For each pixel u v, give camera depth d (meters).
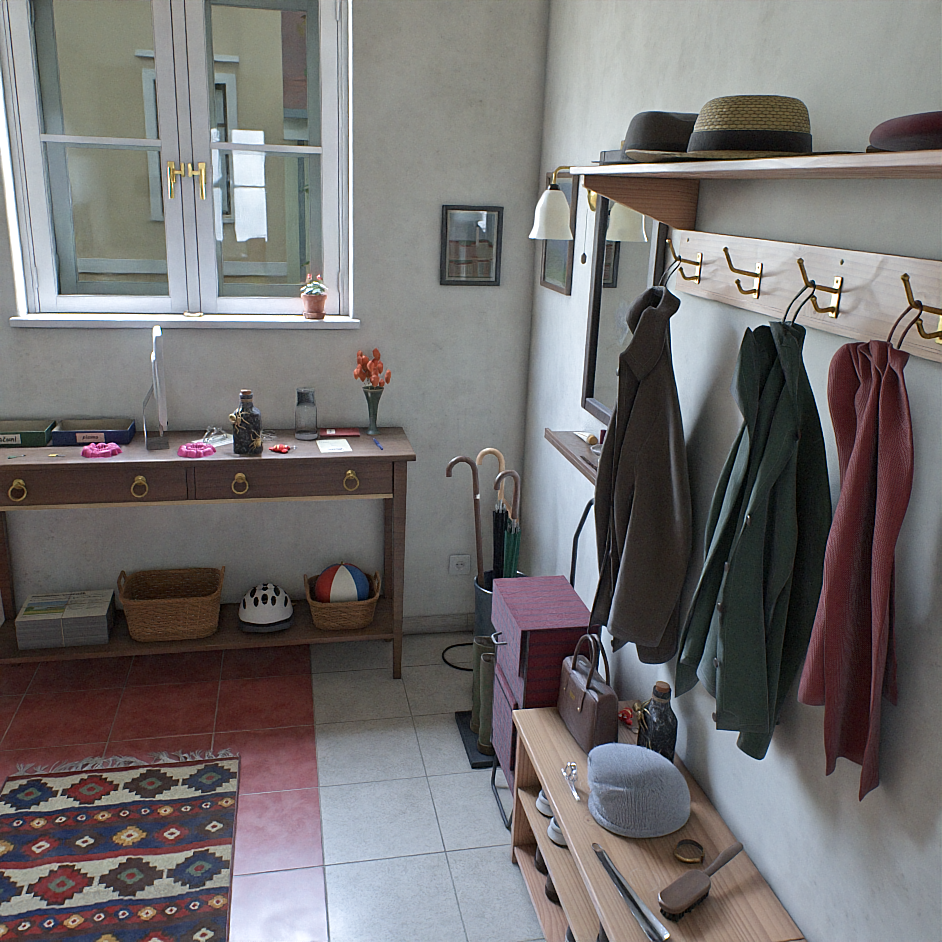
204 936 2.129
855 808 1.471
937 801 1.283
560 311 2.962
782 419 1.455
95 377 3.064
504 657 2.543
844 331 1.435
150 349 3.073
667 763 1.908
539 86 3.072
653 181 1.934
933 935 1.298
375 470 3.012
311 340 3.175
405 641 3.551
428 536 3.495
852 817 1.479
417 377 3.294
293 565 3.418
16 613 3.256
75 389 3.063
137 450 2.921
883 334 1.342
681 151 1.663
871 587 1.272
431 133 3.046
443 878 2.342
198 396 3.154
